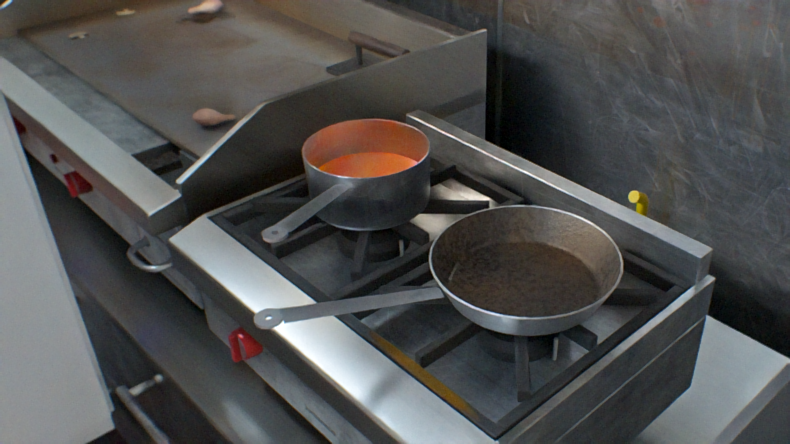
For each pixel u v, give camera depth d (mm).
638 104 1458
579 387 875
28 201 785
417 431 832
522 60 1626
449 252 1022
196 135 1331
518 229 1078
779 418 1135
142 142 1335
